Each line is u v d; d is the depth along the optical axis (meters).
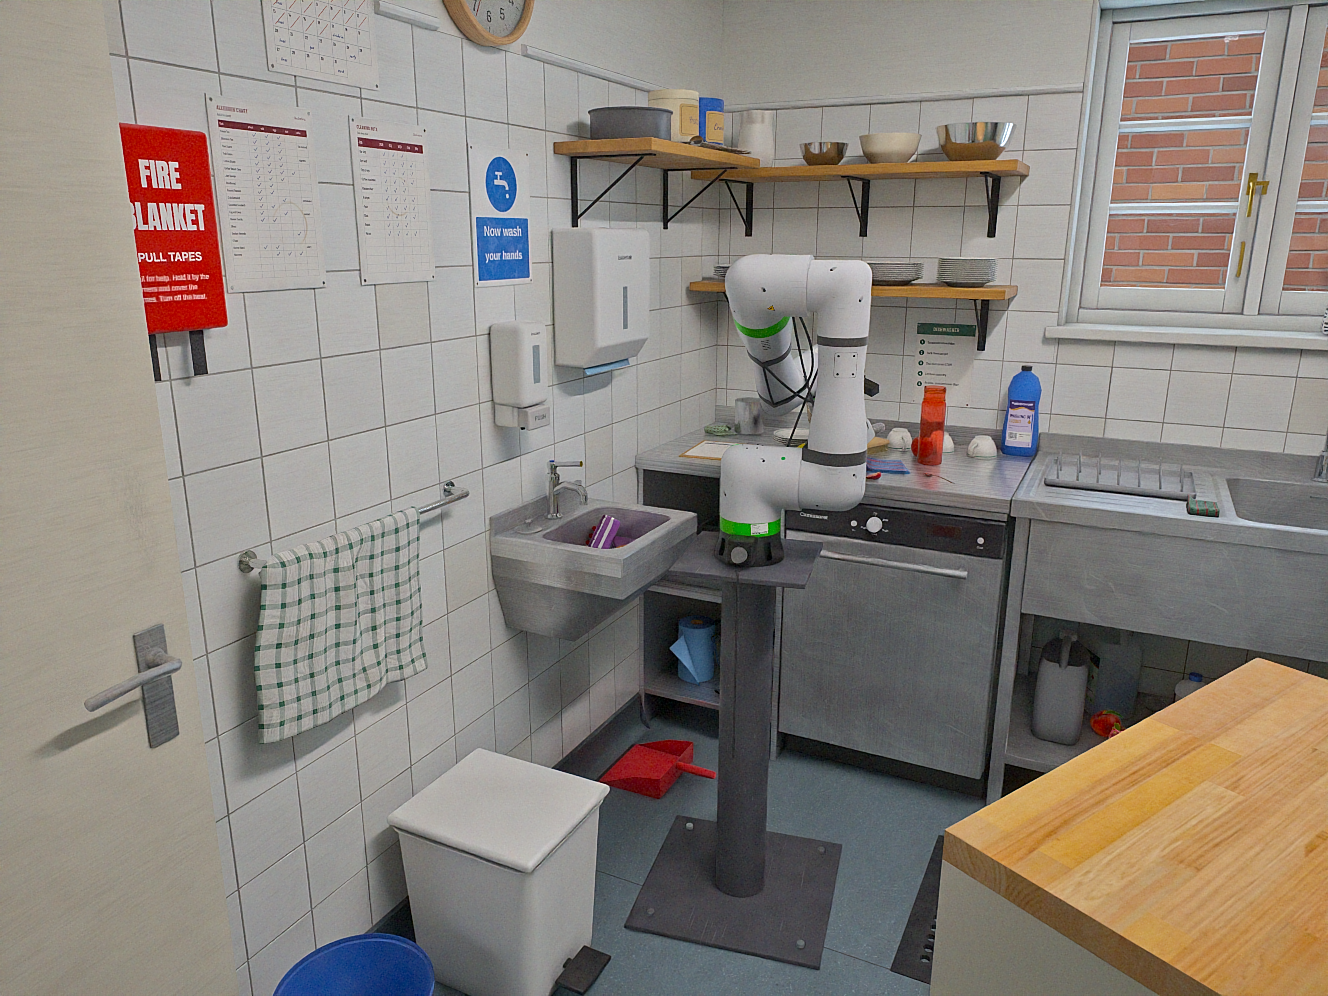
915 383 3.048
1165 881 0.961
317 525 1.765
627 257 2.418
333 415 1.765
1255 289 2.697
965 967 1.051
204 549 1.549
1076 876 0.969
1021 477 2.614
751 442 3.050
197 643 1.559
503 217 2.147
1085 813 1.075
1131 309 2.870
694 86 2.933
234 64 1.491
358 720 1.924
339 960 1.826
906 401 3.079
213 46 1.456
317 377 1.720
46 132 1.060
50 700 1.142
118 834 1.245
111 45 1.317
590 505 2.506
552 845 1.876
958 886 1.042
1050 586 2.409
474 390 2.135
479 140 2.046
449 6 1.894
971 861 1.021
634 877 2.387
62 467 1.121
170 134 1.365
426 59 1.872
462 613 2.194
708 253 3.175
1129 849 1.012
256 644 1.594
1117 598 2.343
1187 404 2.718
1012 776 2.838
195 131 1.403
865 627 2.674
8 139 1.026
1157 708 2.793
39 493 1.101
